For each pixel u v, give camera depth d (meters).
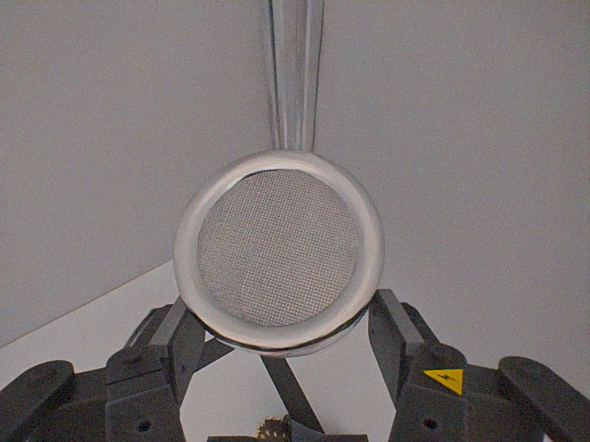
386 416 0.414
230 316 0.113
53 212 0.295
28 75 0.197
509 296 0.193
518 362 0.088
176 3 0.205
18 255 0.318
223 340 0.110
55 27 0.184
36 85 0.203
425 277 0.273
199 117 0.289
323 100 0.286
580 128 0.119
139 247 0.414
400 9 0.166
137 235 0.390
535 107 0.129
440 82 0.165
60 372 0.087
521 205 0.157
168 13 0.207
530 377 0.085
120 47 0.209
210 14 0.221
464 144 0.170
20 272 0.340
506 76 0.134
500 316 0.210
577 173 0.127
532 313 0.183
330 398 0.421
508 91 0.136
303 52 0.250
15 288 0.357
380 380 0.428
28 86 0.201
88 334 0.450
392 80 0.196
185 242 0.122
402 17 0.167
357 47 0.210
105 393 0.087
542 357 0.193
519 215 0.160
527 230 0.160
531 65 0.124
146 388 0.081
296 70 0.265
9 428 0.071
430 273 0.262
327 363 0.435
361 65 0.215
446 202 0.204
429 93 0.175
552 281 0.161
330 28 0.227
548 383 0.083
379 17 0.181
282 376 0.430
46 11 0.176
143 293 0.468
